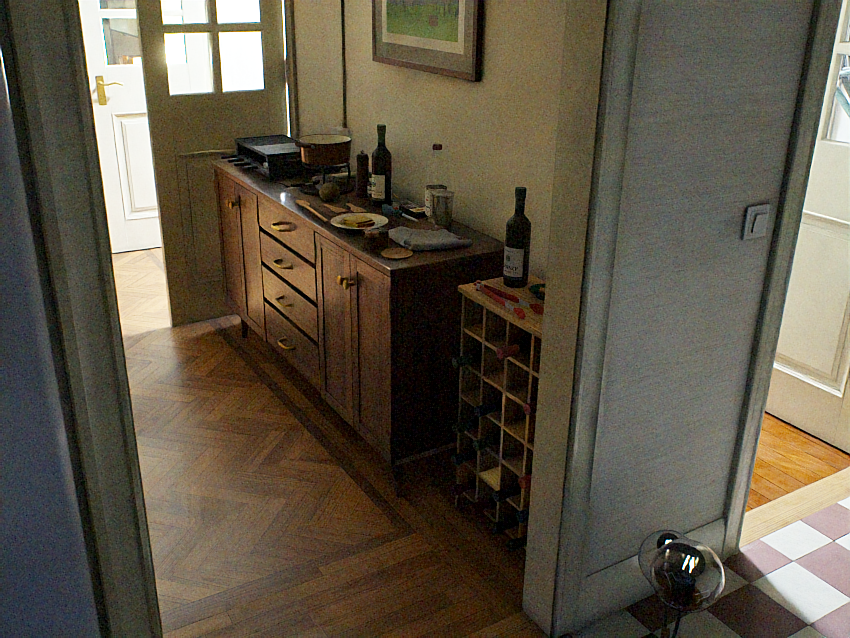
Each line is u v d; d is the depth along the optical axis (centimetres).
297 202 315.9
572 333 197.3
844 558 263.7
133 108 506.1
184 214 406.9
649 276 202.4
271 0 395.5
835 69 297.0
